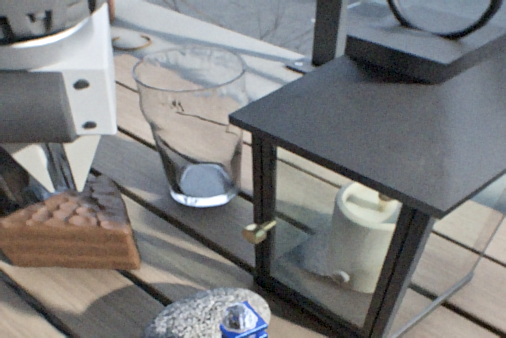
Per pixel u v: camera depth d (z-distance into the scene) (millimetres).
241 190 536
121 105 662
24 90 251
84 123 291
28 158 347
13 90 250
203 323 366
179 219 509
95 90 269
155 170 565
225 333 257
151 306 436
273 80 740
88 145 339
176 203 526
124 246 430
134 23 896
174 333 361
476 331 406
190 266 465
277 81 738
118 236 420
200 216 511
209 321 365
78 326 424
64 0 210
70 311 435
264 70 762
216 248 486
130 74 718
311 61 758
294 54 794
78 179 377
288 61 779
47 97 253
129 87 695
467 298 428
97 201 433
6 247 444
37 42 237
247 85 733
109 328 422
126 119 638
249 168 561
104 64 256
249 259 468
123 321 426
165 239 490
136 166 571
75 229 417
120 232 414
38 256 452
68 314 433
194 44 830
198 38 845
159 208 522
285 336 410
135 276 462
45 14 215
